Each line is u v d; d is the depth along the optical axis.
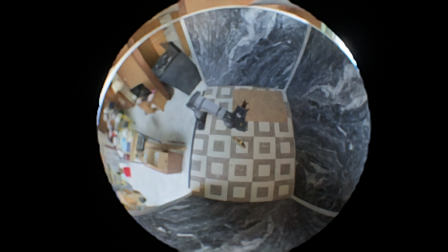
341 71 0.199
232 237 0.209
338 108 0.291
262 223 0.318
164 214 0.255
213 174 0.766
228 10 0.294
